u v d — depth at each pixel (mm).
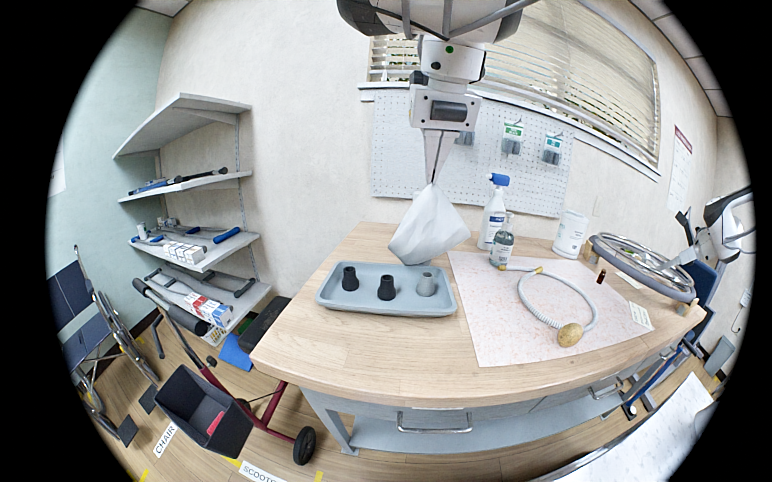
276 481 362
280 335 271
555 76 565
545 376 214
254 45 545
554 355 245
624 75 414
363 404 277
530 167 707
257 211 903
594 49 415
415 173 767
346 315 338
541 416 565
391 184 792
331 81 650
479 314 355
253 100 675
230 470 312
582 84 556
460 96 241
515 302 387
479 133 682
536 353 256
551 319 311
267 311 727
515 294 415
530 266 550
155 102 586
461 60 181
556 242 666
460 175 755
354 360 253
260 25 493
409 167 760
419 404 216
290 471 430
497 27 98
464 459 558
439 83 223
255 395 734
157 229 865
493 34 108
